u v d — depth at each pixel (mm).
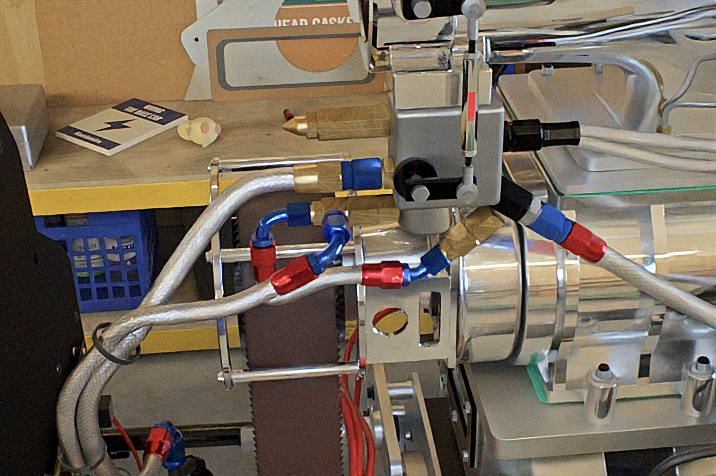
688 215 889
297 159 943
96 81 2715
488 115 744
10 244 1037
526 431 906
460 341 897
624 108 907
